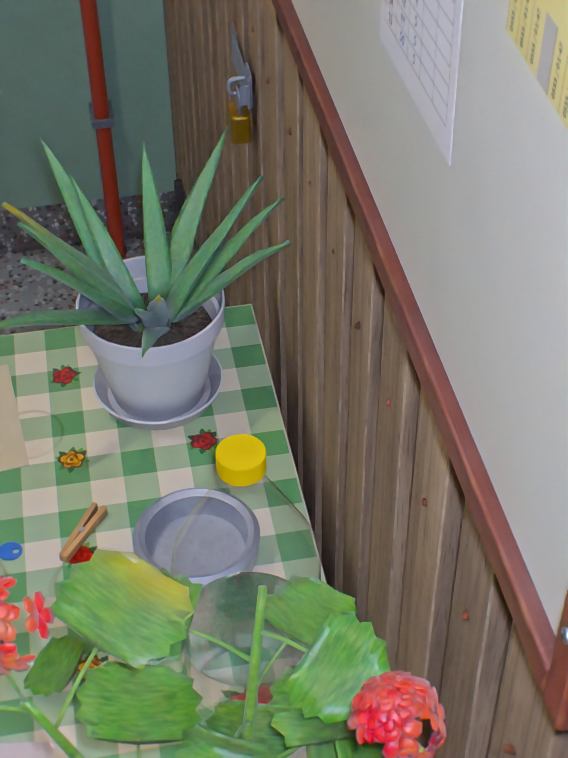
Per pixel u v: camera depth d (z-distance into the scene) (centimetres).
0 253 296.8
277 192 137.7
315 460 136.3
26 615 119.4
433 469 85.1
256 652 79.2
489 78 57.9
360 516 114.4
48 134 278.6
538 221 54.0
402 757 64.2
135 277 139.3
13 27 260.8
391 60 75.2
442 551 86.9
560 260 52.0
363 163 86.5
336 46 90.1
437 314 72.5
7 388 141.8
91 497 130.1
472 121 61.2
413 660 100.0
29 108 273.6
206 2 177.9
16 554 124.5
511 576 61.8
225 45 162.7
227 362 144.9
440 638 93.7
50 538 126.2
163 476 132.1
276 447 135.1
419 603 95.0
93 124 269.9
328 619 76.5
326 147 110.1
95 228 133.6
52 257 296.0
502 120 56.9
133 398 134.8
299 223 127.6
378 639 74.9
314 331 125.5
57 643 115.3
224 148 182.4
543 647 58.7
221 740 77.0
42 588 121.7
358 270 100.7
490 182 59.7
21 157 281.1
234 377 143.1
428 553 89.9
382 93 78.5
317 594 82.6
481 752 87.1
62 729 110.5
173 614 74.2
